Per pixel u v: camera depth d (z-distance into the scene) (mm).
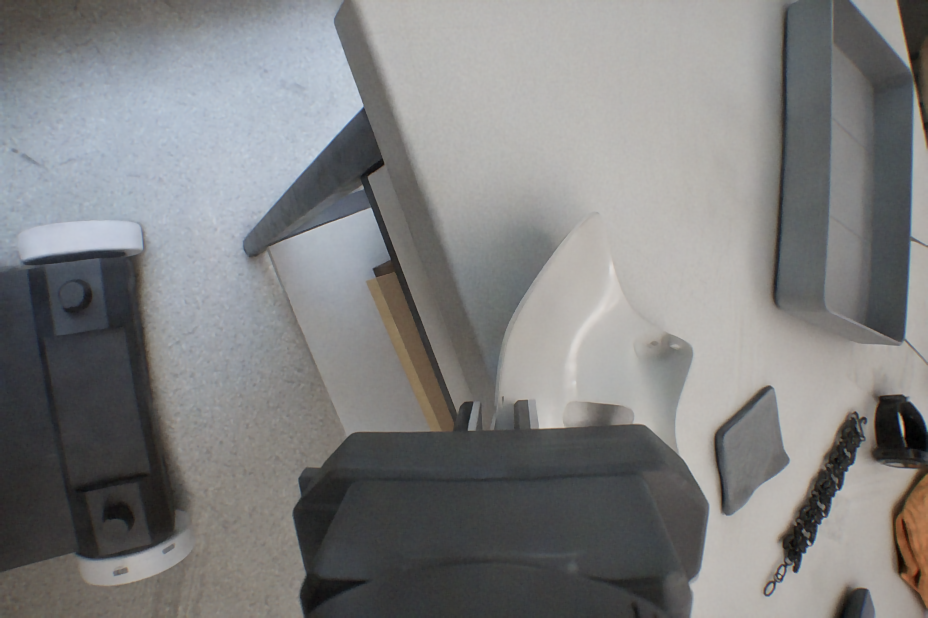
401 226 349
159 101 954
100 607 878
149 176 947
